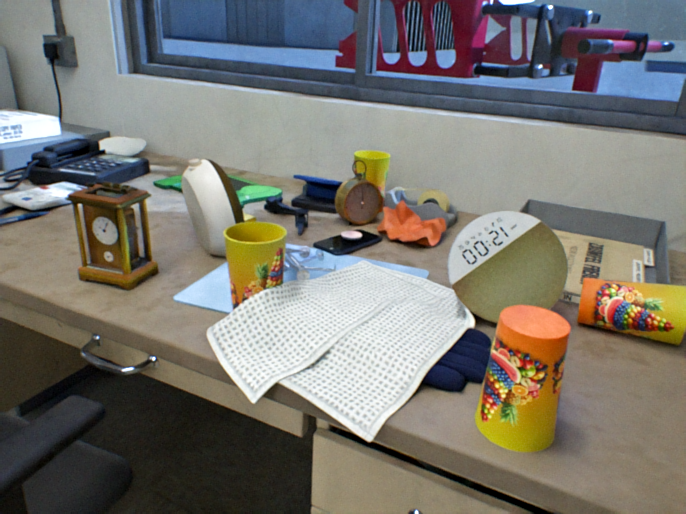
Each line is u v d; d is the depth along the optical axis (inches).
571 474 20.39
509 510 22.44
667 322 28.04
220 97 57.32
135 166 53.11
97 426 63.21
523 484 20.47
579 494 19.60
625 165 42.28
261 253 26.61
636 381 26.10
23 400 59.28
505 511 22.41
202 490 55.41
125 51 63.11
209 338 26.58
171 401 67.82
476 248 30.43
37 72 68.58
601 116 44.06
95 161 52.73
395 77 50.87
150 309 30.16
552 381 20.42
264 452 60.56
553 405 20.96
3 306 35.40
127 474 34.23
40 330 34.37
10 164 56.45
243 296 27.71
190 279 33.80
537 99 46.02
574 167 43.96
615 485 20.01
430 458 22.08
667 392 25.41
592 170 43.44
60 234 39.52
